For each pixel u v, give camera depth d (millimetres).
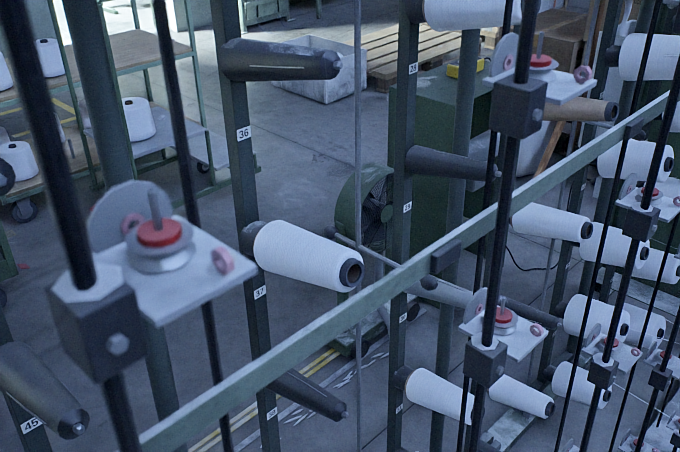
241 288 2880
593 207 3411
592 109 1271
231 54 802
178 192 3635
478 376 656
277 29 6391
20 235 3287
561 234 1418
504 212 565
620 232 1816
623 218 2227
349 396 2332
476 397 682
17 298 2854
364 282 2900
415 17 1033
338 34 6207
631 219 867
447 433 2186
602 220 2061
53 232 3305
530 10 477
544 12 4322
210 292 312
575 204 1871
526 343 667
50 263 3074
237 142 886
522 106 502
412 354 2507
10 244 3219
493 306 618
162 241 319
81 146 3691
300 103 4733
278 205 3492
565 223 1408
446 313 1528
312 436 2186
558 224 1417
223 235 3250
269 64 759
